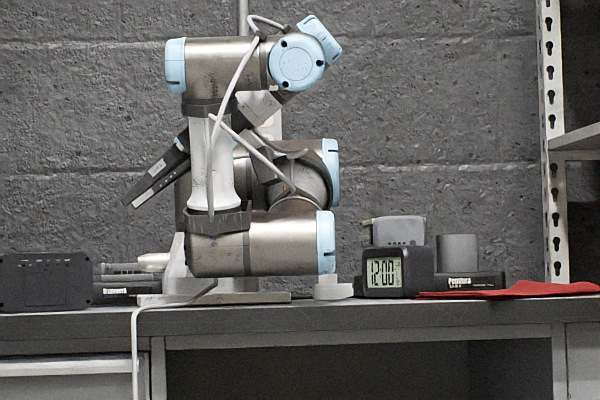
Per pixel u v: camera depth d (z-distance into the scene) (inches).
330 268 73.97
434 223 101.48
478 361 94.15
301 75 71.21
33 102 99.30
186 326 74.03
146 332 73.83
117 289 88.49
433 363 96.92
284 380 95.95
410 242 90.63
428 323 75.19
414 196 101.43
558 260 99.27
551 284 80.96
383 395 96.51
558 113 99.75
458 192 101.74
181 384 95.31
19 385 74.75
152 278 90.46
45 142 99.25
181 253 82.40
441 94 101.95
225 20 100.78
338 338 76.36
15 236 98.77
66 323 73.48
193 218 73.37
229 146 73.49
